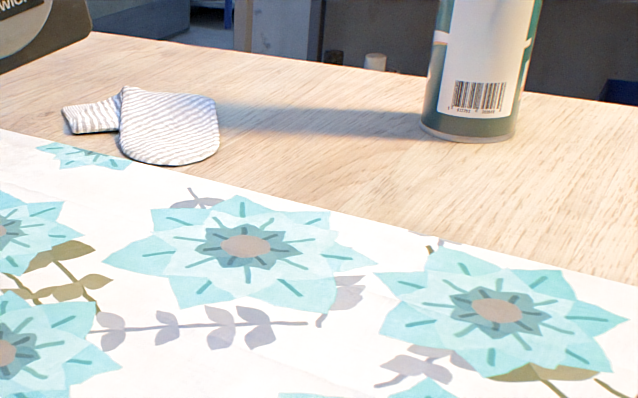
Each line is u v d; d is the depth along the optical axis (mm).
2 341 346
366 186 484
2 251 422
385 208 456
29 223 451
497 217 440
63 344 342
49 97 674
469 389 306
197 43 4535
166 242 424
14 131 598
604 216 437
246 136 571
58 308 368
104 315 361
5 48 303
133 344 340
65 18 310
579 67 2453
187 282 386
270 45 3074
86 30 316
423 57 2733
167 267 400
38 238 434
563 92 2509
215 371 321
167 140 556
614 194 462
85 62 775
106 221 450
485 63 517
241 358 328
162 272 396
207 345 338
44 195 486
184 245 421
